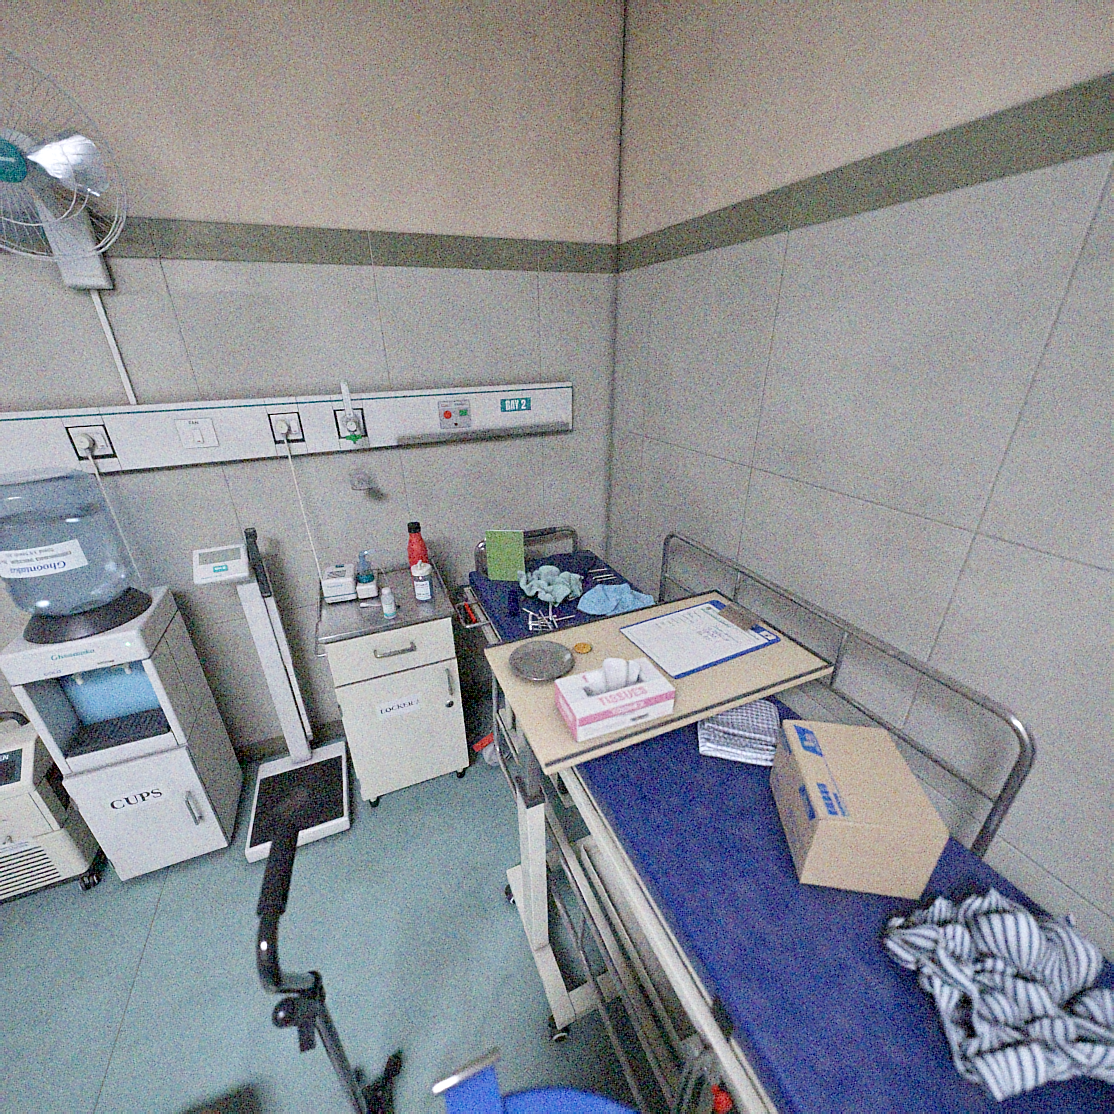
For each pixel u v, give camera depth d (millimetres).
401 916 1536
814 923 777
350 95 1438
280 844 794
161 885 1639
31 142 1122
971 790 1042
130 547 1645
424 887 1617
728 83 1303
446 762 1905
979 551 951
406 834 1792
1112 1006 608
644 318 1816
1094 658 823
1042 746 912
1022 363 843
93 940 1491
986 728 994
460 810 1880
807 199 1149
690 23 1385
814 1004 683
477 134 1593
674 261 1611
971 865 856
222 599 1821
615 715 906
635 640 1190
